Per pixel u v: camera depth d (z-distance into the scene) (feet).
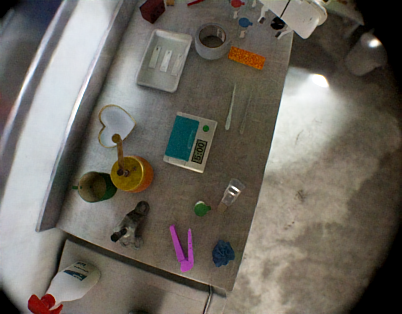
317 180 4.692
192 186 1.949
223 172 1.949
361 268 4.299
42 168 1.664
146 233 1.915
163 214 1.930
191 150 1.811
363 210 4.505
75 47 1.640
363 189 4.576
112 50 2.132
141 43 2.201
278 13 1.649
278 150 4.853
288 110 4.972
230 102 2.041
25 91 0.541
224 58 2.113
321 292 4.307
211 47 1.980
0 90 0.533
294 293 4.358
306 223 4.572
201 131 1.851
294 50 5.189
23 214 1.548
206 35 2.145
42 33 0.550
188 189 1.948
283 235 4.572
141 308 1.967
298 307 4.298
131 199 1.969
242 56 2.053
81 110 1.927
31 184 1.576
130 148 2.040
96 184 1.991
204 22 2.190
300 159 4.788
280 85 2.034
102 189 1.980
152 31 2.215
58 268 2.243
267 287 4.427
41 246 1.860
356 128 4.795
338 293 4.261
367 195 4.547
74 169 2.048
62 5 0.564
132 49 2.197
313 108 4.939
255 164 1.941
